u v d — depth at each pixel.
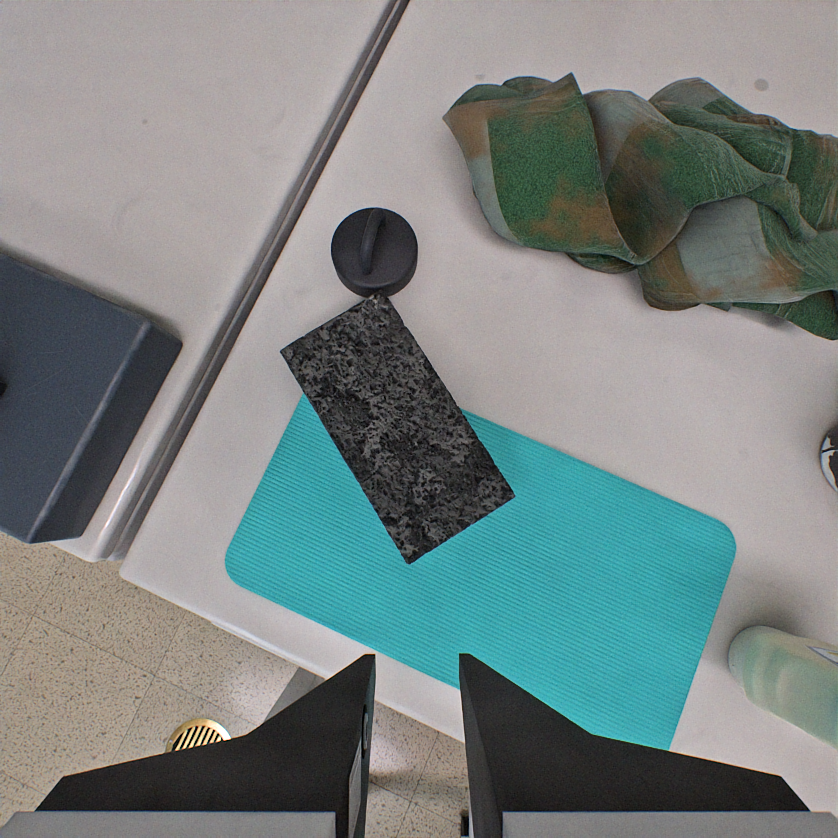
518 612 0.334
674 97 0.352
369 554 0.340
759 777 0.070
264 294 0.371
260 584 0.337
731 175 0.281
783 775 0.320
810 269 0.295
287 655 0.333
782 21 0.404
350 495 0.346
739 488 0.348
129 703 1.184
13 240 0.378
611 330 0.366
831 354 0.362
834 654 0.271
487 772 0.075
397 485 0.320
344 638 0.334
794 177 0.312
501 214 0.329
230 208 0.381
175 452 0.387
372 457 0.322
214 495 0.349
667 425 0.355
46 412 0.307
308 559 0.340
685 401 0.358
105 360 0.312
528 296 0.370
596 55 0.400
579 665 0.329
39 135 0.391
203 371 0.376
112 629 1.210
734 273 0.301
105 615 1.215
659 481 0.349
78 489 0.317
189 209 0.381
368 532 0.342
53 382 0.310
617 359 0.362
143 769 0.074
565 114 0.305
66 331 0.315
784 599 0.337
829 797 0.318
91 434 0.308
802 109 0.392
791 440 0.353
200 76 0.399
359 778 0.085
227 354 0.401
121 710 1.182
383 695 0.328
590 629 0.332
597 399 0.358
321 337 0.336
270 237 0.389
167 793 0.069
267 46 0.402
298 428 0.353
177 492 0.349
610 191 0.323
